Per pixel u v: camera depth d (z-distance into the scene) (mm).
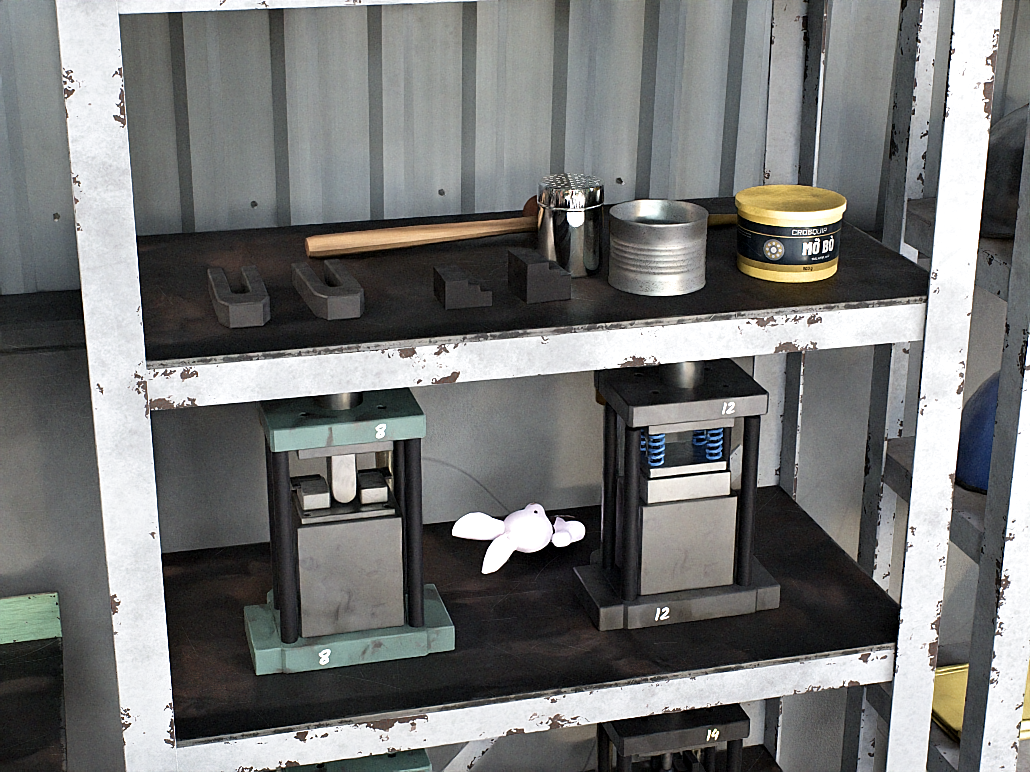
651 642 1890
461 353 1639
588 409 2336
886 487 2337
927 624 1887
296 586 1822
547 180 1796
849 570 2054
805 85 2097
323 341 1614
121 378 1555
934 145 2497
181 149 2207
